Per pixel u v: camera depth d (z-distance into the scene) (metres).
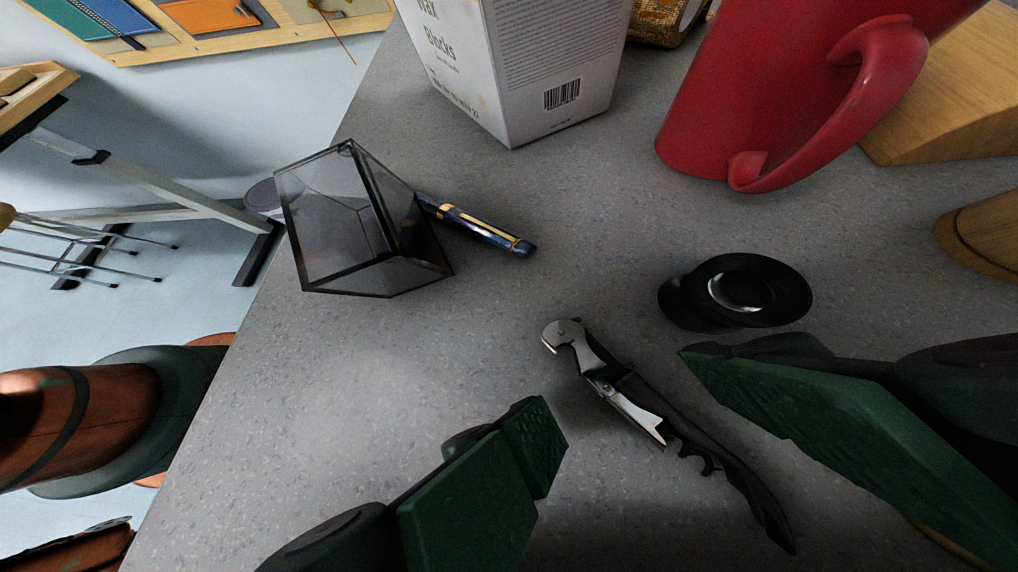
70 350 1.192
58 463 0.350
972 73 0.124
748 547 0.091
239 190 1.324
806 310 0.091
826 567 0.087
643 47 0.235
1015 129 0.126
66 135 0.986
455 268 0.155
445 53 0.172
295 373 0.138
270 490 0.116
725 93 0.117
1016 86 0.114
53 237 1.174
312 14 0.605
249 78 0.768
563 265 0.148
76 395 0.366
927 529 0.086
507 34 0.126
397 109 0.237
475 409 0.120
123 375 0.424
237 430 0.129
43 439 0.333
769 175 0.112
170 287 1.289
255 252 1.269
